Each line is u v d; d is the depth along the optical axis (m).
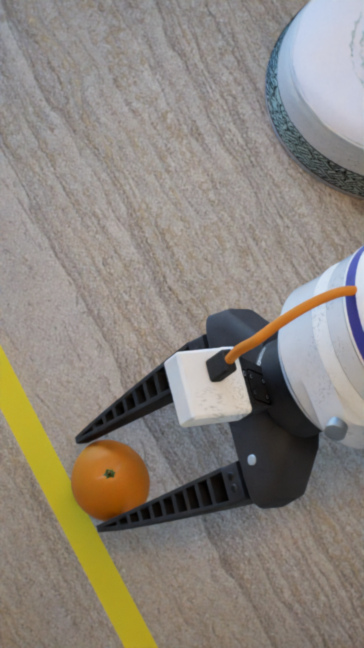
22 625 1.075
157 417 1.096
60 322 1.106
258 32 1.137
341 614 1.074
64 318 1.107
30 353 1.103
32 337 1.105
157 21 1.139
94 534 1.084
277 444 0.855
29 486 1.089
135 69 1.134
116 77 1.133
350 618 1.074
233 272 1.111
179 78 1.133
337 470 1.089
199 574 1.079
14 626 1.074
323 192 1.119
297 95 1.056
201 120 1.128
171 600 1.076
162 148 1.125
